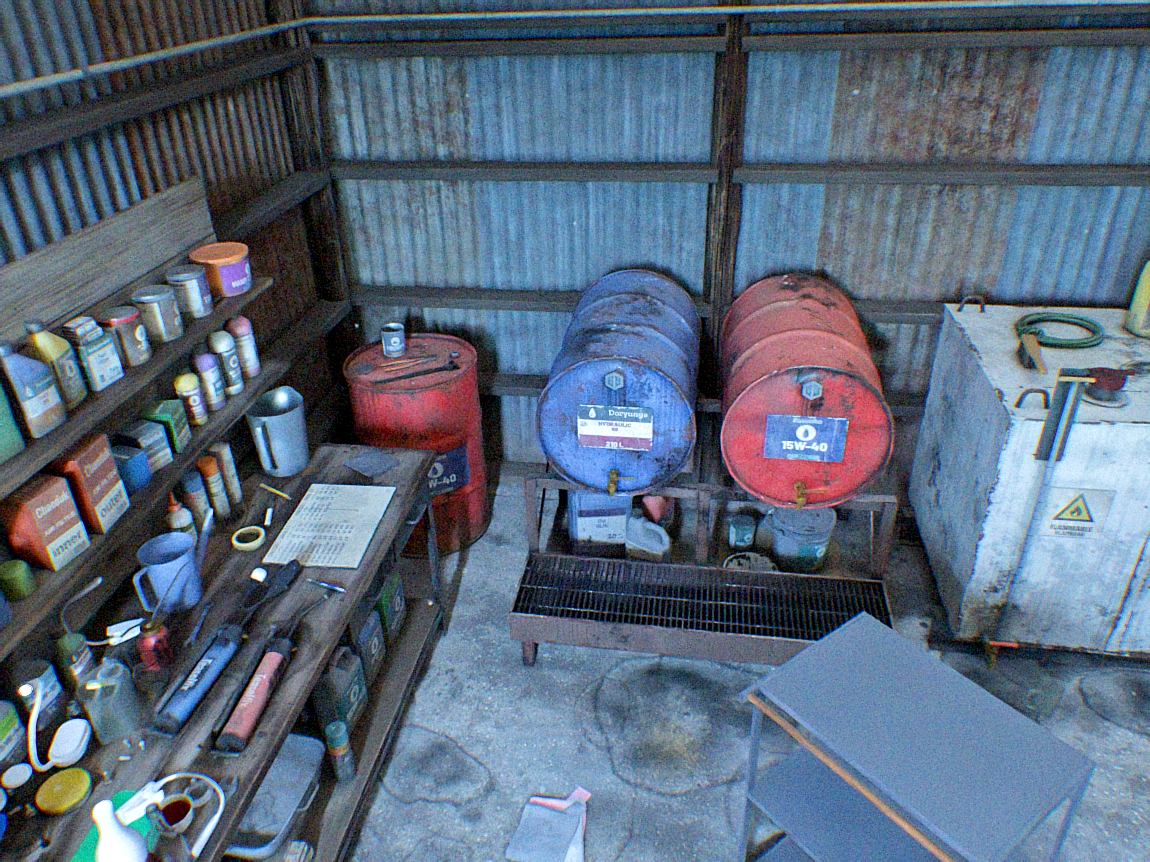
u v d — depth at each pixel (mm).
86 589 2217
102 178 2556
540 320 4156
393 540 2812
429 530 3294
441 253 4069
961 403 3244
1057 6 3029
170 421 2439
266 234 3556
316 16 3584
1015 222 3566
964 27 3242
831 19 3169
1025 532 2911
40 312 2120
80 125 2254
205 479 2722
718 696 3189
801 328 3121
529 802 2800
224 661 2207
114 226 2367
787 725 1976
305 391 3988
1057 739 1909
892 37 3164
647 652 3187
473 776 2927
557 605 3404
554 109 3643
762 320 3302
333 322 3867
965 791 1804
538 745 3029
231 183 3290
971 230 3600
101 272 2326
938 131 3447
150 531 2598
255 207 3265
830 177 3444
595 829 2739
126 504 2248
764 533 4028
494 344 4266
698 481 4087
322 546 2652
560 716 3137
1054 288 3658
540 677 3304
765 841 2682
